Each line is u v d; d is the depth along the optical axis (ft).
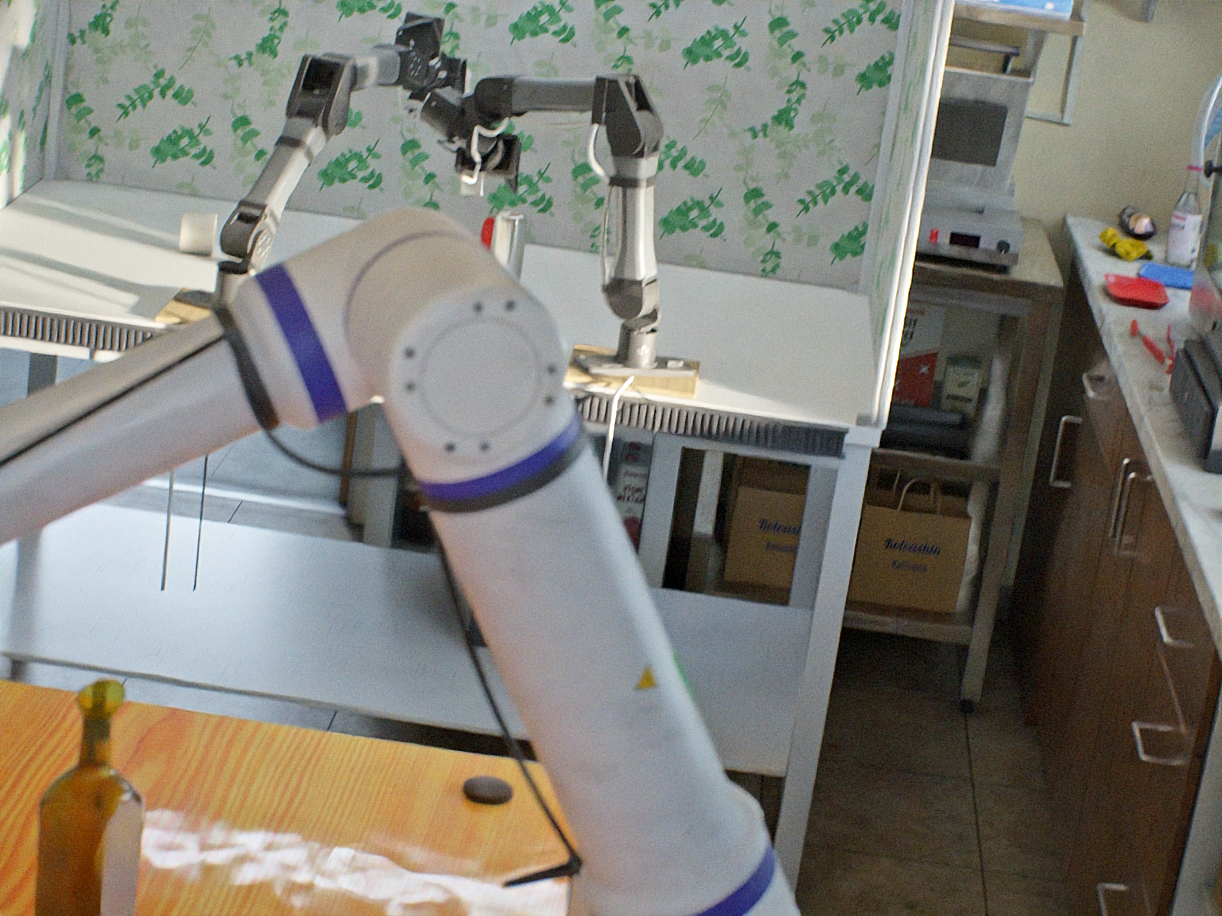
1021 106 18.095
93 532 17.380
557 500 6.802
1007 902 15.794
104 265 15.599
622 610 6.969
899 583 18.571
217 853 9.612
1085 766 15.297
